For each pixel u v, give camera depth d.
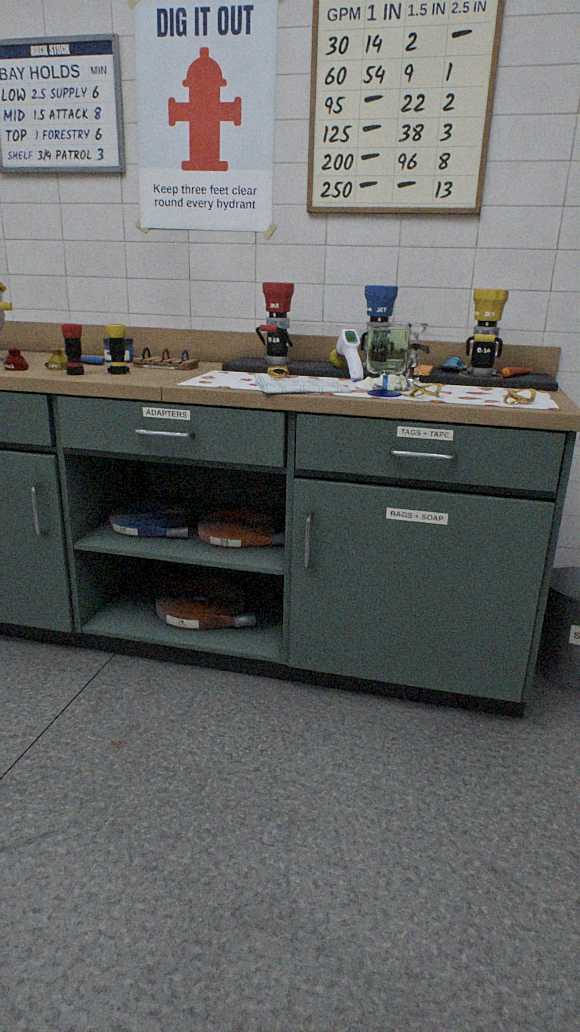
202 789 1.541
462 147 1.808
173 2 1.863
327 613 1.791
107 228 2.121
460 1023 1.072
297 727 1.762
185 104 1.944
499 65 1.738
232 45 1.865
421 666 1.779
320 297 2.038
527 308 1.914
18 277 2.246
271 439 1.663
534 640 1.696
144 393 1.697
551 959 1.177
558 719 1.824
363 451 1.618
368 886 1.308
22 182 2.135
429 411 1.545
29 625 2.049
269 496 2.273
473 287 1.929
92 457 1.990
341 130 1.862
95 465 2.012
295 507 1.710
